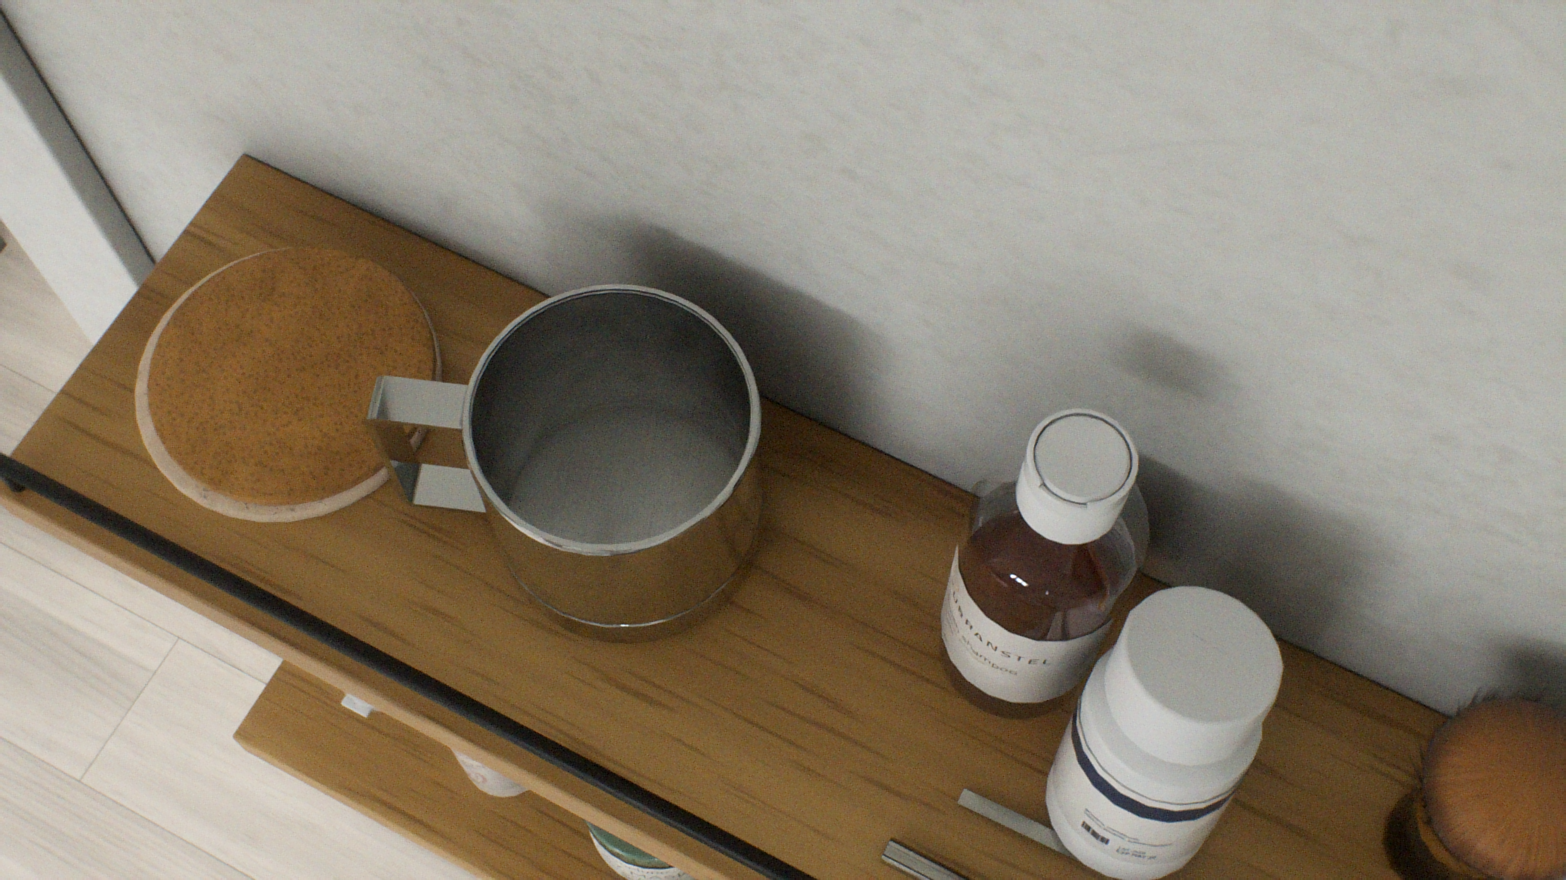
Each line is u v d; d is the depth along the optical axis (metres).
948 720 0.531
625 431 0.564
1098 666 0.473
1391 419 0.418
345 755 0.812
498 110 0.501
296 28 0.519
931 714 0.532
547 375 0.531
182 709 2.101
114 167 0.690
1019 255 0.435
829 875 0.512
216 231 0.602
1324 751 0.527
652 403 0.565
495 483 0.527
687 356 0.527
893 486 0.563
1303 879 0.512
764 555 0.553
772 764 0.525
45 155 0.672
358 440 0.557
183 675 2.119
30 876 2.020
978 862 0.514
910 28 0.382
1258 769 0.525
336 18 0.502
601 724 0.530
